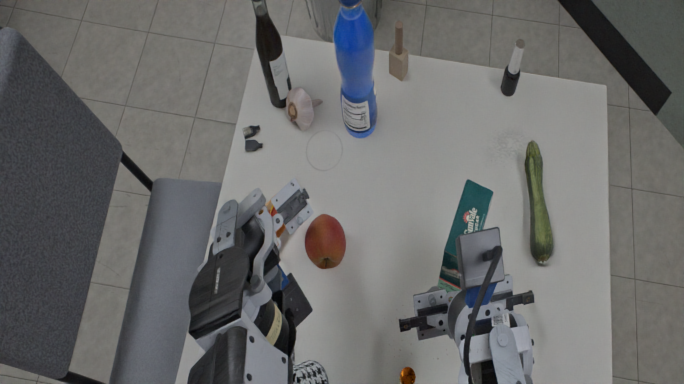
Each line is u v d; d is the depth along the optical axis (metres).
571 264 0.696
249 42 1.747
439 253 0.700
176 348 0.928
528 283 0.688
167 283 0.965
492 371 0.378
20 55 0.727
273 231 0.404
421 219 0.715
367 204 0.721
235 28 1.765
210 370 0.331
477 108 0.771
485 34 1.765
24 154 0.734
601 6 1.658
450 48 1.745
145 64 1.716
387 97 0.776
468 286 0.397
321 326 0.668
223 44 1.744
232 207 0.415
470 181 0.529
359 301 0.678
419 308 0.514
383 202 0.722
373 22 1.718
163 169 1.597
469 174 0.737
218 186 1.029
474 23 1.779
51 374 0.796
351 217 0.715
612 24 1.652
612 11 1.629
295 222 0.575
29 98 0.742
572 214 0.719
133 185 1.579
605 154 0.749
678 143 1.639
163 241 0.991
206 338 0.353
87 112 0.854
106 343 1.430
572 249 0.703
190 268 0.975
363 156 0.744
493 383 0.385
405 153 0.746
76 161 0.832
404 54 0.751
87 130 0.855
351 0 0.562
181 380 0.645
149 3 1.794
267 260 0.437
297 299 0.492
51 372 0.793
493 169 0.740
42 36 1.745
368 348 0.660
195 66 1.715
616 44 1.672
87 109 0.856
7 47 0.712
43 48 1.730
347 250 0.700
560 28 1.775
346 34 0.596
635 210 1.566
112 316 1.453
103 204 0.896
